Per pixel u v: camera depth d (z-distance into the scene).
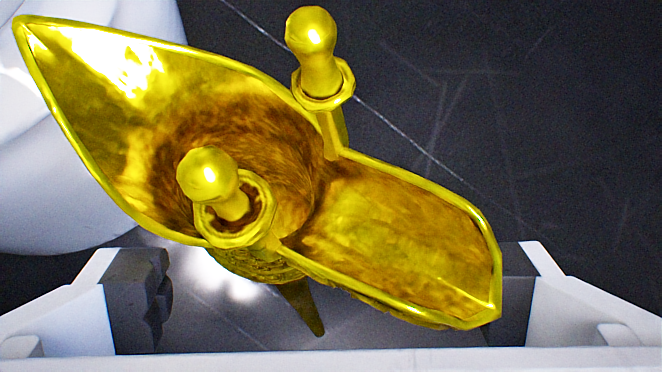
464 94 0.390
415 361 0.077
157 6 0.207
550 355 0.078
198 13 0.372
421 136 0.379
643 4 0.427
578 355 0.078
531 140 0.391
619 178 0.395
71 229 0.260
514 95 0.396
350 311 0.348
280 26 0.379
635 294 0.379
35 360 0.078
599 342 0.094
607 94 0.407
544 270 0.115
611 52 0.415
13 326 0.096
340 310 0.348
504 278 0.113
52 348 0.102
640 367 0.075
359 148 0.370
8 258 0.325
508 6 0.409
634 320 0.097
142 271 0.115
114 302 0.112
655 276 0.384
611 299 0.104
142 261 0.118
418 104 0.383
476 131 0.386
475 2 0.406
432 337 0.353
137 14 0.194
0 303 0.320
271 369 0.075
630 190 0.394
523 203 0.380
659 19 0.427
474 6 0.405
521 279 0.113
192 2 0.373
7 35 0.157
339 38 0.384
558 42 0.410
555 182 0.387
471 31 0.401
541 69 0.403
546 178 0.386
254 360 0.077
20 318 0.098
